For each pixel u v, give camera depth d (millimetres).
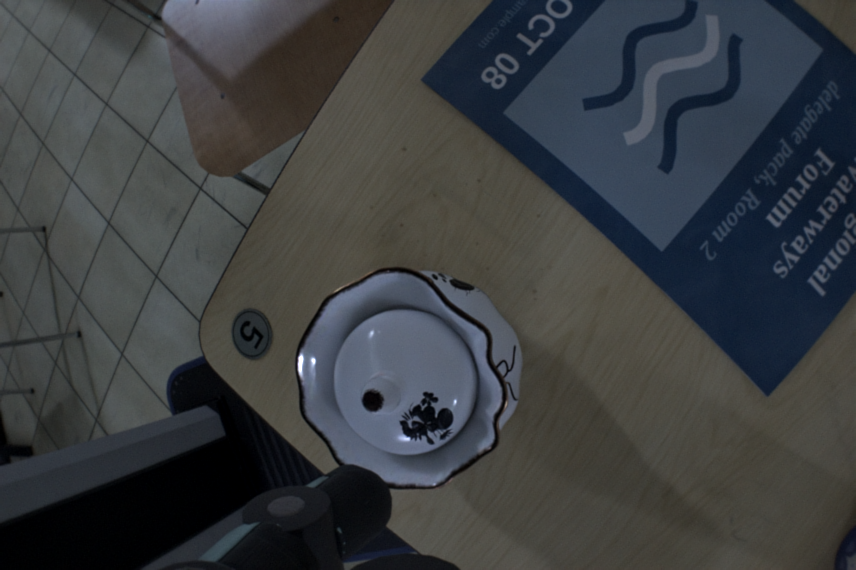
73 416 1455
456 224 306
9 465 500
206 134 724
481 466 298
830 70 234
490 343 214
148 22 1380
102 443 654
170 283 1304
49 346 1499
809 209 240
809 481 237
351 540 120
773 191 247
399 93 319
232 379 354
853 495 226
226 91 716
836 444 233
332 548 115
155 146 1338
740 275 253
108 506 602
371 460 240
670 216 266
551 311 288
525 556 288
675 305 267
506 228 297
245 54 708
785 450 243
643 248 270
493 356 237
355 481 133
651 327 271
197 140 729
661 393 268
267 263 346
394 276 233
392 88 320
